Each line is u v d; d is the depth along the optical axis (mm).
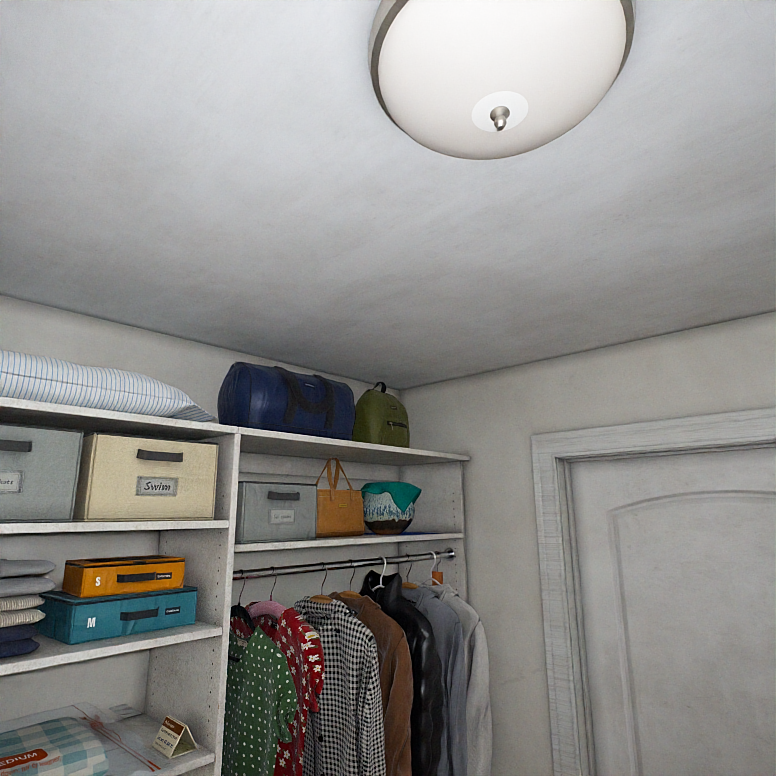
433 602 1911
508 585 2059
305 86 756
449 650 1845
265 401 1661
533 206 1056
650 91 770
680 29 671
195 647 1417
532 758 1887
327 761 1567
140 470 1292
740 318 1678
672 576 1763
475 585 2156
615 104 794
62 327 1555
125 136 852
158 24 659
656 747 1713
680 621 1727
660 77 745
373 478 2361
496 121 669
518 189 1000
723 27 669
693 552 1734
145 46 689
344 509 1943
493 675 2039
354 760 1475
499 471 2169
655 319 1681
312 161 916
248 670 1405
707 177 969
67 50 694
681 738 1672
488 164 928
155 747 1306
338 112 805
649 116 819
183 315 1615
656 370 1823
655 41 688
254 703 1373
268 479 1985
